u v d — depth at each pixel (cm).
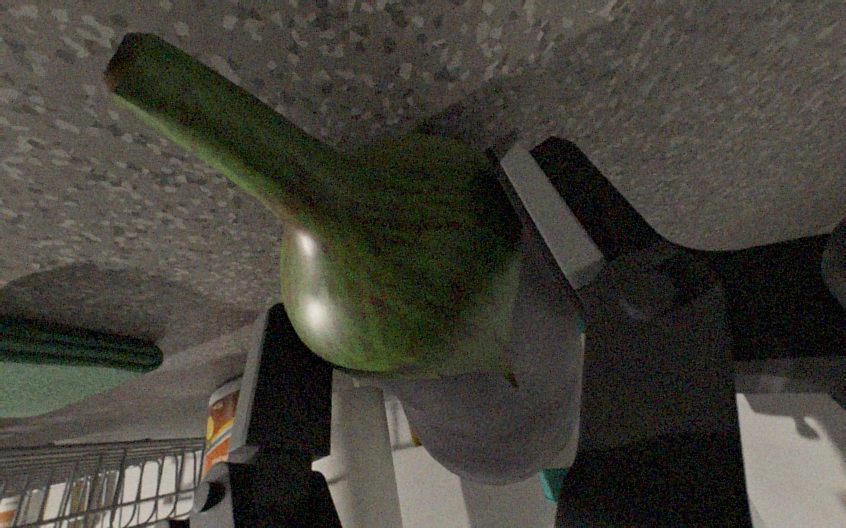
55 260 11.3
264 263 14.1
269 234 12.5
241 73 7.4
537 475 50.4
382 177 6.5
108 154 8.4
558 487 28.9
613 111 10.6
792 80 11.1
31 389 16.6
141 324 16.5
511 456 13.8
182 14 6.2
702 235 21.8
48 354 14.6
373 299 6.2
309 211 6.0
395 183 6.5
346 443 41.3
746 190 17.5
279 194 5.7
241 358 24.2
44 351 14.2
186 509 58.9
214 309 16.7
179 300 15.3
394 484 42.9
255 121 5.1
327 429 8.5
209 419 29.0
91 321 15.3
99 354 15.9
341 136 9.3
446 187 6.5
